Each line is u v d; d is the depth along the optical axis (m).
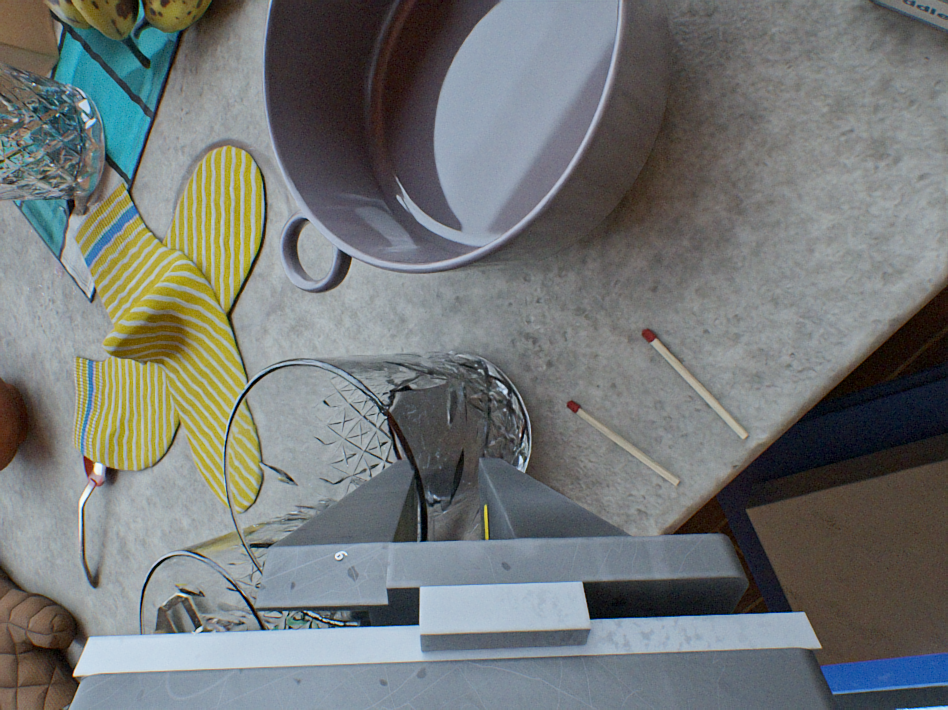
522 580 0.083
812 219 0.186
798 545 0.730
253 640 0.081
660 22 0.168
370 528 0.102
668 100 0.202
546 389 0.240
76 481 0.447
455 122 0.224
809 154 0.184
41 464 0.473
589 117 0.198
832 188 0.182
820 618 0.728
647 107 0.169
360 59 0.231
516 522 0.104
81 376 0.419
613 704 0.075
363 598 0.085
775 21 0.184
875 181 0.176
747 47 0.189
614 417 0.227
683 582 0.084
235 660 0.079
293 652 0.080
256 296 0.320
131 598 0.428
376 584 0.087
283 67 0.205
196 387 0.351
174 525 0.388
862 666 0.266
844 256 0.183
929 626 0.672
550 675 0.078
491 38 0.212
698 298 0.206
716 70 0.194
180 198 0.339
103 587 0.447
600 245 0.221
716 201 0.199
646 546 0.088
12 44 0.361
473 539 0.267
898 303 0.177
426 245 0.223
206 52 0.315
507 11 0.208
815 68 0.180
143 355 0.346
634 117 0.162
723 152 0.196
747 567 1.071
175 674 0.077
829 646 0.727
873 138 0.175
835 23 0.176
